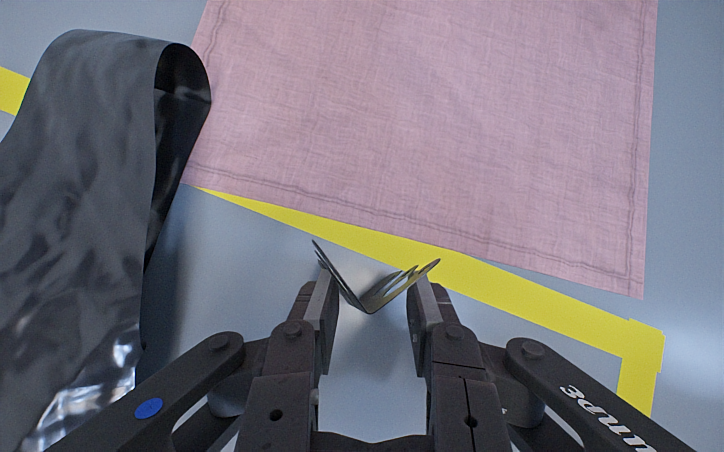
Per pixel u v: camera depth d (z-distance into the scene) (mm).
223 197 161
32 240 105
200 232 157
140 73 114
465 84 192
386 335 158
